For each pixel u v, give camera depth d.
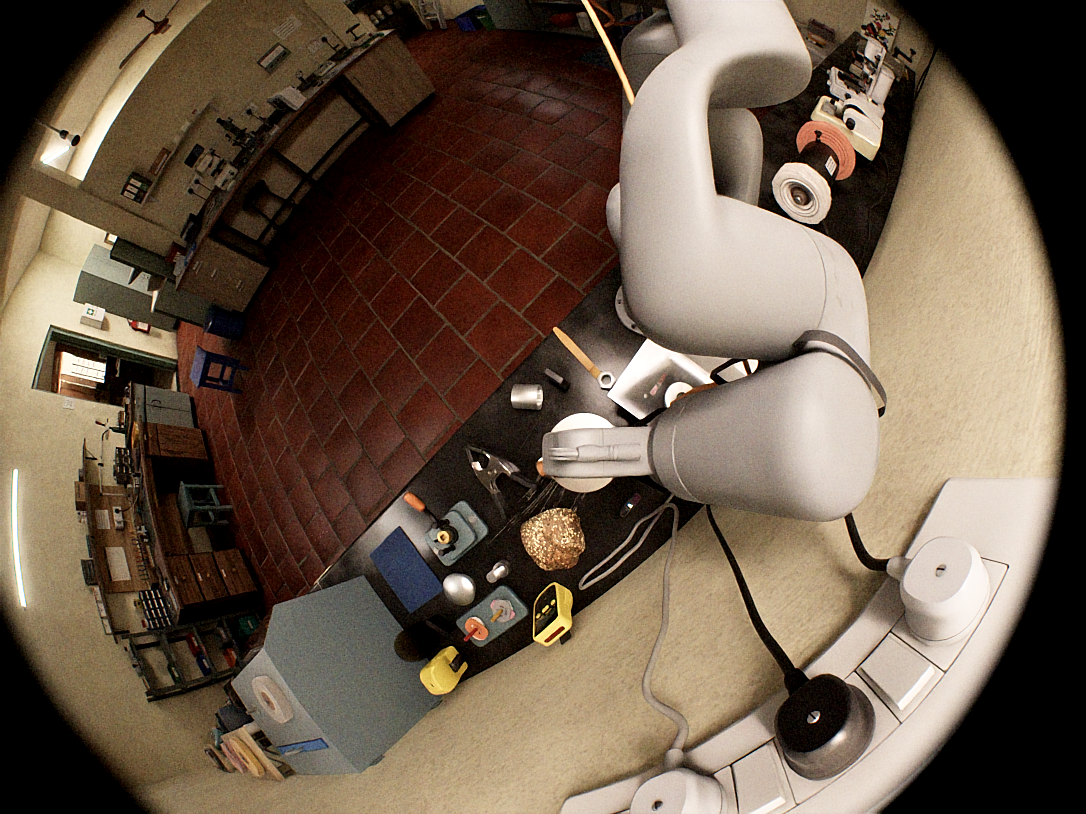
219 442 2.398
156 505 1.563
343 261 2.076
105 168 0.798
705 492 0.165
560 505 0.597
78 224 1.469
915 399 0.141
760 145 0.214
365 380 1.820
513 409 0.654
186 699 0.924
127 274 2.422
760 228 0.097
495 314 1.611
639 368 0.501
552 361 0.643
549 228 1.591
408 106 2.078
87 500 1.177
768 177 0.533
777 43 0.063
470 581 0.601
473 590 0.595
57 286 1.360
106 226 1.092
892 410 0.170
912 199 0.258
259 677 0.354
